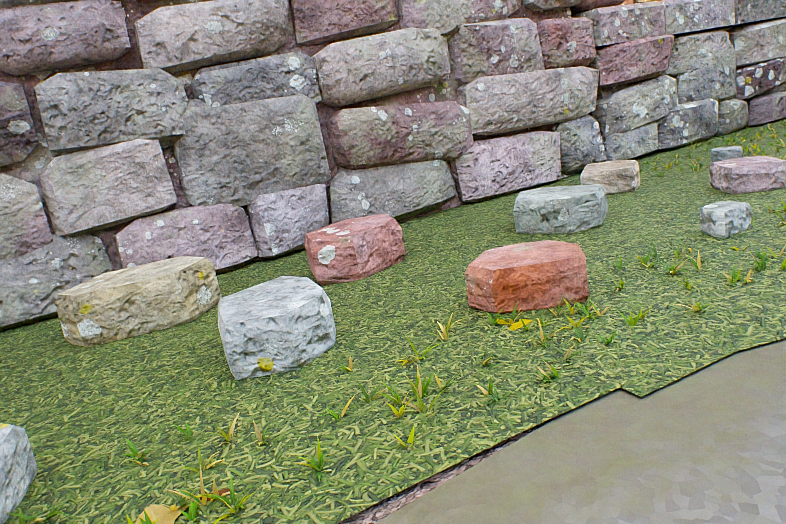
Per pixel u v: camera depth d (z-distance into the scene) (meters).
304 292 0.801
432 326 0.799
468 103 1.556
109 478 0.566
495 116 1.576
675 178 1.476
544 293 0.785
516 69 1.610
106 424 0.680
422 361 0.698
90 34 1.149
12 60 1.098
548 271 0.780
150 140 1.209
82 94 1.144
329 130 1.418
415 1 1.466
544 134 1.672
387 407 0.606
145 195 1.207
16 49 1.099
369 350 0.757
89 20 1.146
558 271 0.779
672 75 1.933
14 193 1.113
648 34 1.802
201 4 1.236
